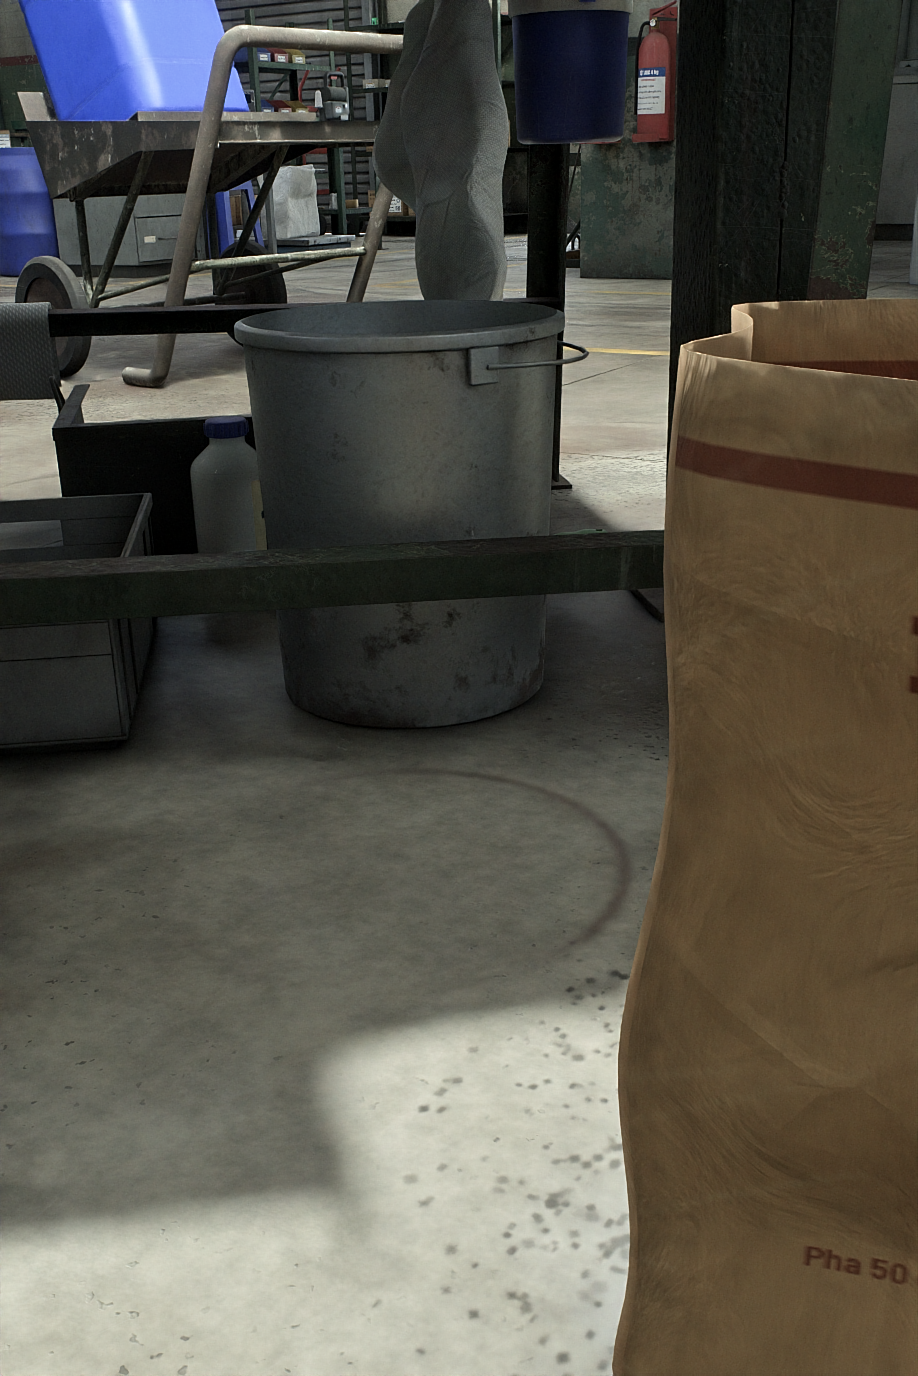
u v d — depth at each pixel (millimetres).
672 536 426
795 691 417
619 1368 559
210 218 3790
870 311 553
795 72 1433
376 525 1201
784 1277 513
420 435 1169
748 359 476
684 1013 480
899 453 371
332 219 8666
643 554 1175
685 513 419
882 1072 458
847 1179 487
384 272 6723
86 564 1126
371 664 1255
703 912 465
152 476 1730
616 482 2227
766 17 1409
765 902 454
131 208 3354
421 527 1201
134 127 3155
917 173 7822
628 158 5810
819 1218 502
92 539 1568
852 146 1057
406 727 1277
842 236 1085
